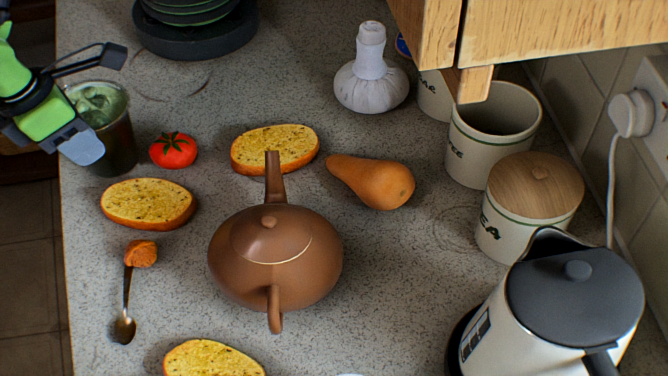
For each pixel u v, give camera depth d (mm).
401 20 430
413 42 415
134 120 1102
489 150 937
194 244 978
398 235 980
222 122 1096
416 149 1060
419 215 997
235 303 927
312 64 1160
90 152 887
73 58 1182
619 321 667
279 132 1052
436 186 1023
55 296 1932
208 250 889
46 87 808
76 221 1001
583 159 1027
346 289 936
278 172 929
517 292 689
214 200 1017
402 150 1060
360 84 1052
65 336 1865
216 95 1127
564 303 677
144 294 936
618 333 663
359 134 1078
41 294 1936
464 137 940
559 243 745
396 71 1066
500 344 725
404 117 1095
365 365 877
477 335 772
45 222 2067
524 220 851
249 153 1031
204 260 964
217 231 894
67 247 978
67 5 1258
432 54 411
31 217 2078
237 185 1031
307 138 1044
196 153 1040
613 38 423
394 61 1160
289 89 1131
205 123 1096
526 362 709
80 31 1218
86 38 1208
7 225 2064
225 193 1023
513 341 702
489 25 396
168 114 1107
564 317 670
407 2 408
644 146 857
